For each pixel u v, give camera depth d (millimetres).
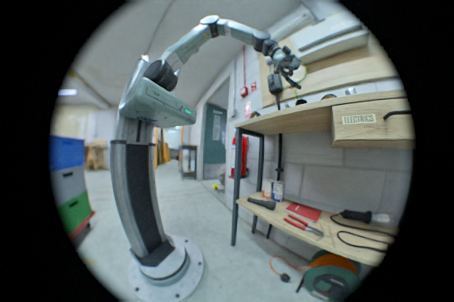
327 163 378
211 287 239
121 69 818
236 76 1070
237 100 1044
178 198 1221
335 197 321
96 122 1398
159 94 215
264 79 696
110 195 744
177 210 932
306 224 260
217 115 2379
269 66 602
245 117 927
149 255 254
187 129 3539
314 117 275
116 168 220
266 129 537
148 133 357
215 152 2389
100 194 650
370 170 194
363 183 215
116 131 226
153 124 380
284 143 602
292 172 548
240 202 506
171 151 6747
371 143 121
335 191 327
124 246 288
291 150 560
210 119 2270
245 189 902
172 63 268
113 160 214
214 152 2372
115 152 218
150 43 625
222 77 1406
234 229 541
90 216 243
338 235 160
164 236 389
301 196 482
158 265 230
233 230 542
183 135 3457
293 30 376
